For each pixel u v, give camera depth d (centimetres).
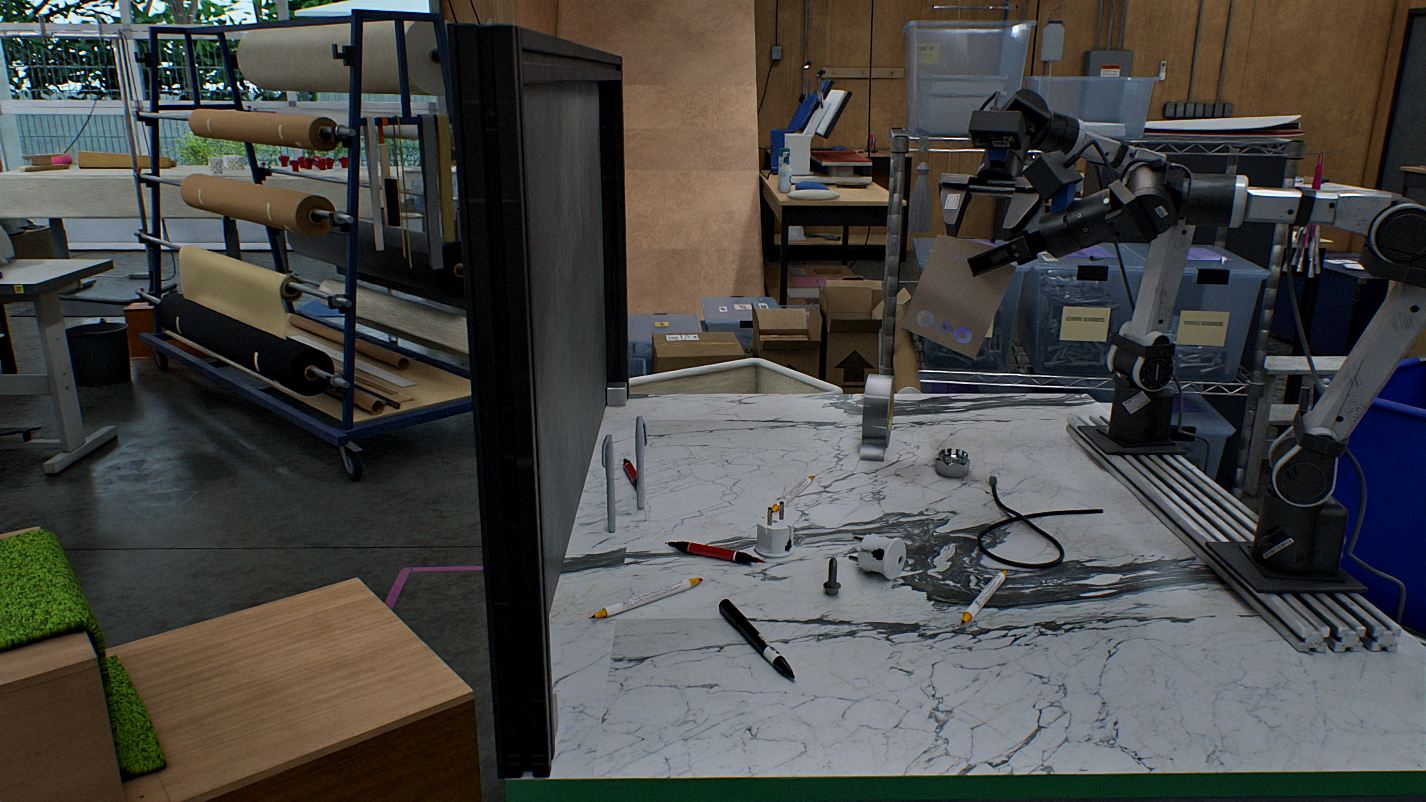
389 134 449.8
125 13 860.5
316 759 180.8
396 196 389.8
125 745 177.4
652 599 122.7
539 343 112.8
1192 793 94.1
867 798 93.4
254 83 516.3
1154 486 152.5
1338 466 268.2
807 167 666.4
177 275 811.0
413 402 430.5
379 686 199.2
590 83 168.2
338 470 412.6
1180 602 123.9
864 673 108.6
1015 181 141.9
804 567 132.1
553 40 94.9
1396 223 107.8
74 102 880.1
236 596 312.4
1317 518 120.5
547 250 118.9
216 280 459.9
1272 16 893.4
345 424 399.3
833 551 136.7
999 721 100.7
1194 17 891.8
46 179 683.7
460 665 276.6
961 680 107.5
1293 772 93.7
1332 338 577.3
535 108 110.1
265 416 477.3
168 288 683.6
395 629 219.7
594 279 174.6
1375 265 109.5
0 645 154.8
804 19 883.1
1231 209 115.1
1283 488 119.2
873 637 115.7
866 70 895.2
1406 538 257.0
